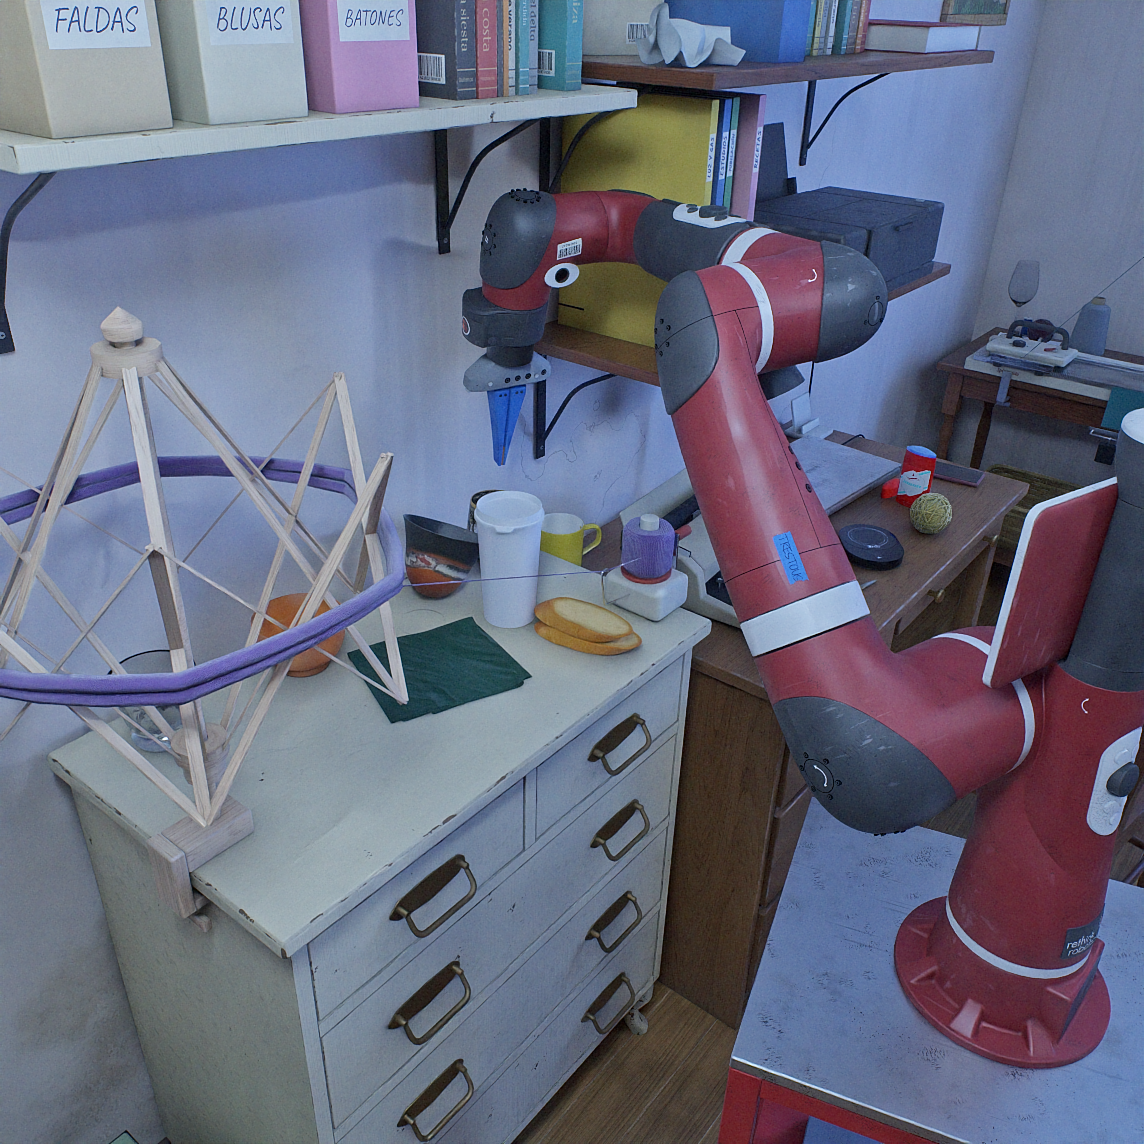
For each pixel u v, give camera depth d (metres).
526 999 1.434
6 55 0.742
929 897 1.177
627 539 1.425
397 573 0.877
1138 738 0.891
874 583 1.787
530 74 1.130
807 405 2.377
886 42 1.752
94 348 0.805
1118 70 2.876
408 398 1.467
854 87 2.006
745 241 1.062
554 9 1.150
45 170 0.740
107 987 1.387
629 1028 1.863
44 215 1.002
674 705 1.500
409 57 0.968
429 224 1.392
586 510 1.924
